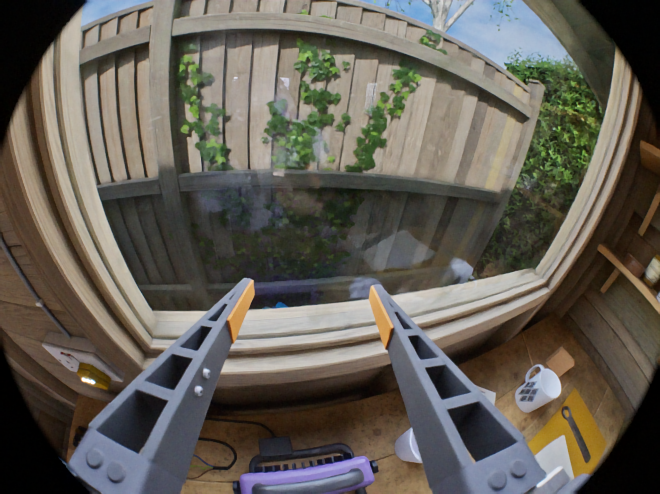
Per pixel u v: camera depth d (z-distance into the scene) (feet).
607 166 0.702
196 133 2.282
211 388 0.175
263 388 1.167
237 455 0.847
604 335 1.299
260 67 2.072
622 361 0.946
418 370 0.179
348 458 0.672
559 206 3.002
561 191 2.953
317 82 2.338
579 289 1.700
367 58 2.246
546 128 2.968
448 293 1.175
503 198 4.073
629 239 1.080
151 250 3.093
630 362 0.830
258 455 0.853
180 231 2.867
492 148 3.449
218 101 2.167
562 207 2.986
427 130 3.044
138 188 2.306
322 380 1.250
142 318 0.611
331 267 4.185
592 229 0.927
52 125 0.183
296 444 0.974
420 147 3.165
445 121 2.997
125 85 1.589
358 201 3.489
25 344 0.493
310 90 2.342
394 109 2.694
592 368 1.236
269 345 0.759
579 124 2.222
